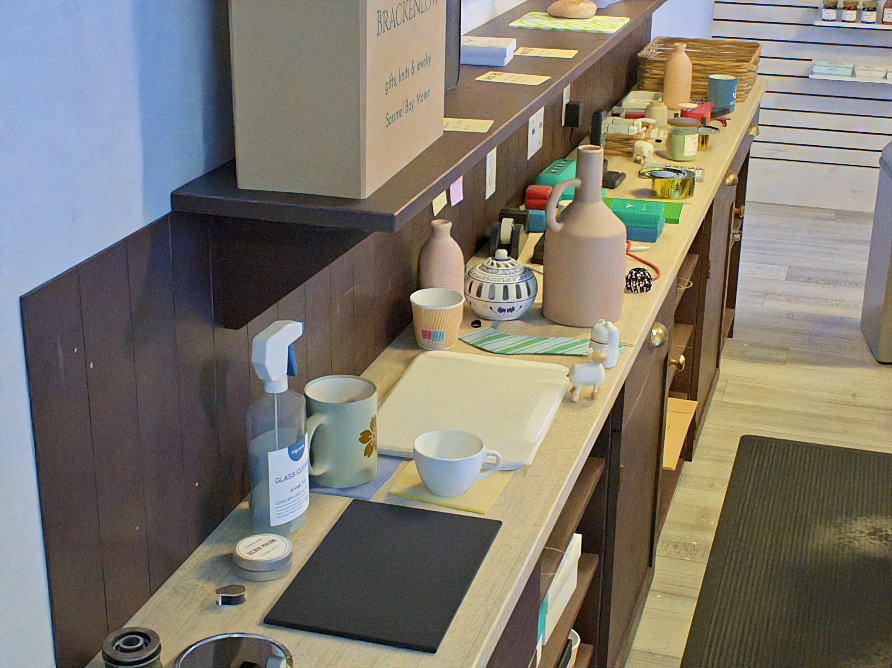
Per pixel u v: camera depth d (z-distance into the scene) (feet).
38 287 4.335
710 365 13.408
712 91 13.390
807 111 20.916
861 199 21.067
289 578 5.460
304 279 5.473
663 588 11.066
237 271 5.548
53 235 4.404
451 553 5.604
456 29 6.828
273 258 5.481
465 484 6.040
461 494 6.101
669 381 10.817
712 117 13.055
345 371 7.105
